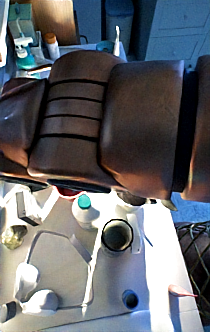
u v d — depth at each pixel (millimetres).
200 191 109
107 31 2038
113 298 543
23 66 762
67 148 115
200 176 100
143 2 1833
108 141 107
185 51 1984
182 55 2019
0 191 646
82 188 139
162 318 511
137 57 2229
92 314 526
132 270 573
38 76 832
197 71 104
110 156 110
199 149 92
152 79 103
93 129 118
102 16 2165
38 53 893
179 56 2025
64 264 576
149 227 626
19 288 489
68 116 121
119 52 901
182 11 1651
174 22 1720
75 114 119
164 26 1738
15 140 135
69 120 119
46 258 582
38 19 901
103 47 991
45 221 627
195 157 95
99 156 113
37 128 135
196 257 1198
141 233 568
